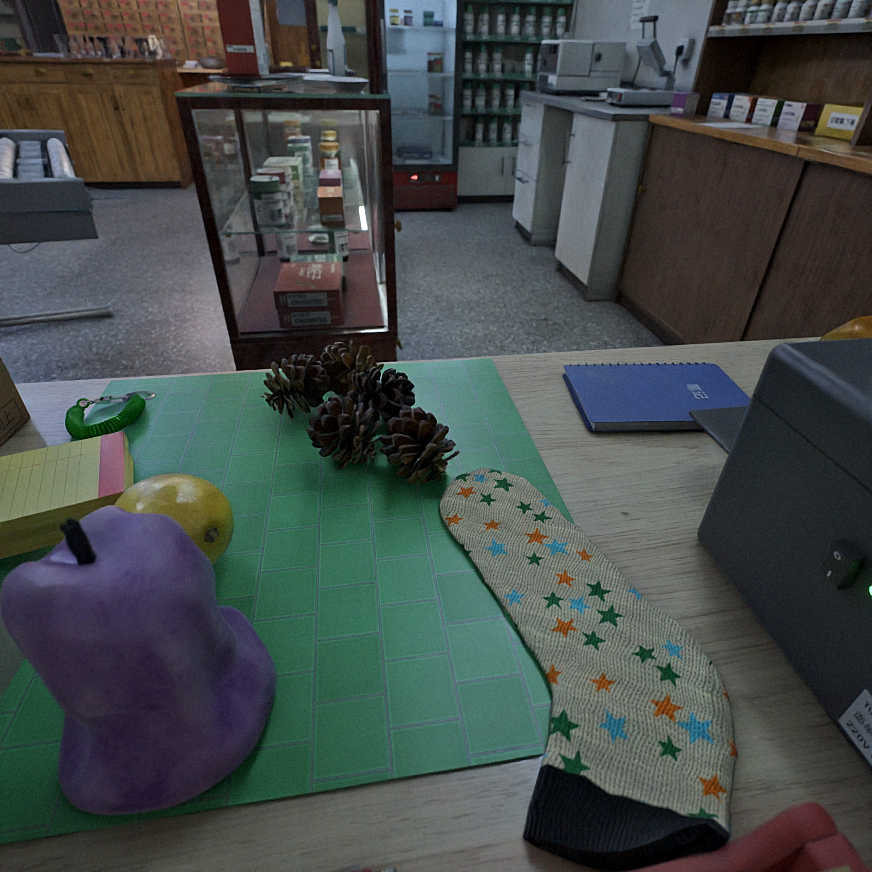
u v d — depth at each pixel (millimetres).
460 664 291
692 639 299
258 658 262
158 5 6019
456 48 3780
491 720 267
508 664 292
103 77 4377
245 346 1632
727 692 283
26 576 188
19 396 461
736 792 245
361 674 286
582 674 278
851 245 1503
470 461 436
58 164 1737
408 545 361
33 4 6342
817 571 267
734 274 1953
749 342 631
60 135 2238
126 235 3703
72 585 188
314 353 1680
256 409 492
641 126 2421
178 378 535
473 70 4178
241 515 381
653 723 259
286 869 219
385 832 230
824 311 1606
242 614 284
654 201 2422
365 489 406
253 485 407
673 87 2630
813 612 271
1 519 330
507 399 514
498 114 4468
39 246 3470
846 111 1707
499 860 223
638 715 262
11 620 185
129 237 3666
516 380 548
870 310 1463
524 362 580
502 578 329
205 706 222
